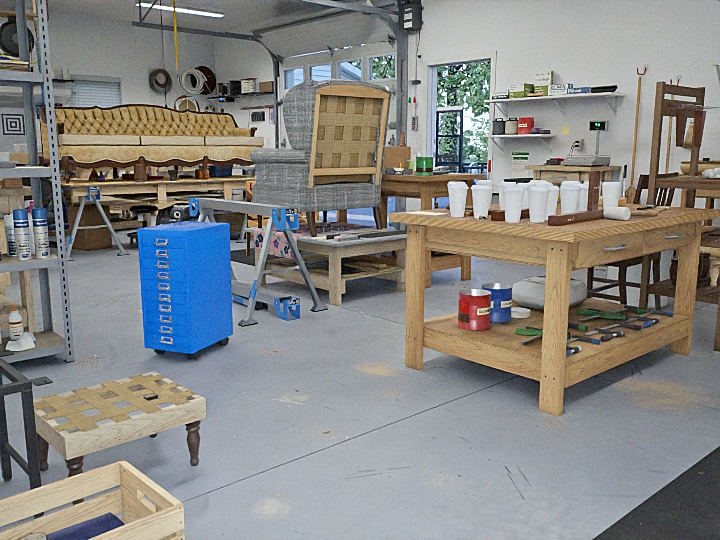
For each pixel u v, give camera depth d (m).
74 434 1.966
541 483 2.167
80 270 5.932
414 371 3.253
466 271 5.472
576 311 3.563
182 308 3.328
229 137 7.536
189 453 2.281
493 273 5.793
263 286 5.248
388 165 5.641
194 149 7.276
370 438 2.503
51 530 1.697
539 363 2.780
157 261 3.333
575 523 1.937
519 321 3.358
